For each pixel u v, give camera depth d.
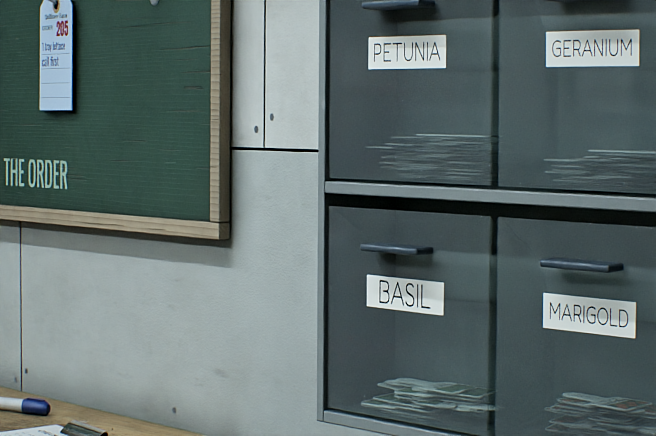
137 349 2.318
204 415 2.217
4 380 2.567
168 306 2.266
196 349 2.225
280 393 2.108
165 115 2.224
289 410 2.097
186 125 2.193
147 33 2.248
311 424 2.069
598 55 1.554
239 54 2.147
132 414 2.331
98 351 2.385
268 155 2.112
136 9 2.264
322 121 1.821
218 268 2.188
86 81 2.351
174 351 2.259
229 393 2.179
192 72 2.181
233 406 2.174
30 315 2.509
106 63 2.316
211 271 2.198
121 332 2.344
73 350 2.430
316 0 2.042
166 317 2.269
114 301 2.354
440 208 1.885
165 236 2.266
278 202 2.101
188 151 2.191
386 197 1.917
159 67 2.231
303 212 2.069
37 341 2.497
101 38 2.323
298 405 2.085
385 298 1.761
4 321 2.562
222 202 2.147
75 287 2.422
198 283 2.218
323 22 1.815
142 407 2.314
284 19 2.084
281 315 2.103
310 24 2.051
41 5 2.409
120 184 2.299
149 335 2.298
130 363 2.331
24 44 2.463
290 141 2.082
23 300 2.522
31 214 2.450
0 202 2.521
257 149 2.136
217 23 2.134
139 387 2.318
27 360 2.519
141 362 2.313
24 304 2.520
